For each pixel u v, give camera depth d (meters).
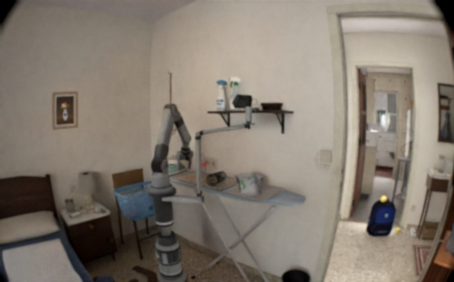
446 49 1.538
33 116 1.455
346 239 2.238
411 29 1.725
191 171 1.974
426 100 1.893
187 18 1.979
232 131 1.805
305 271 1.514
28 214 1.295
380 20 1.800
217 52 1.804
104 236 1.753
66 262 0.986
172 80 2.191
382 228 2.130
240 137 1.765
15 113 1.301
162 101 2.324
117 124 2.180
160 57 2.286
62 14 1.466
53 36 1.461
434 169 1.752
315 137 1.398
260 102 1.620
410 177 2.136
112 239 1.818
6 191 1.226
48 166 1.614
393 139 5.258
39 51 1.385
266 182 1.665
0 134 1.193
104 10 1.785
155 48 2.334
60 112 1.665
